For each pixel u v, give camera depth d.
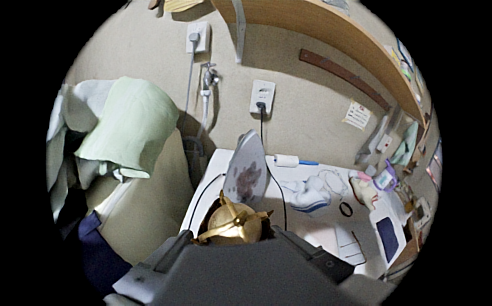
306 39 0.203
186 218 0.265
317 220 0.287
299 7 0.071
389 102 0.221
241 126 0.469
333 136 0.436
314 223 0.279
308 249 0.053
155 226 0.252
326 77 0.280
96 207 0.093
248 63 0.298
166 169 0.336
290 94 0.355
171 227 0.353
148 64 0.271
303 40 0.208
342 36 0.106
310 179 0.344
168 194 0.358
